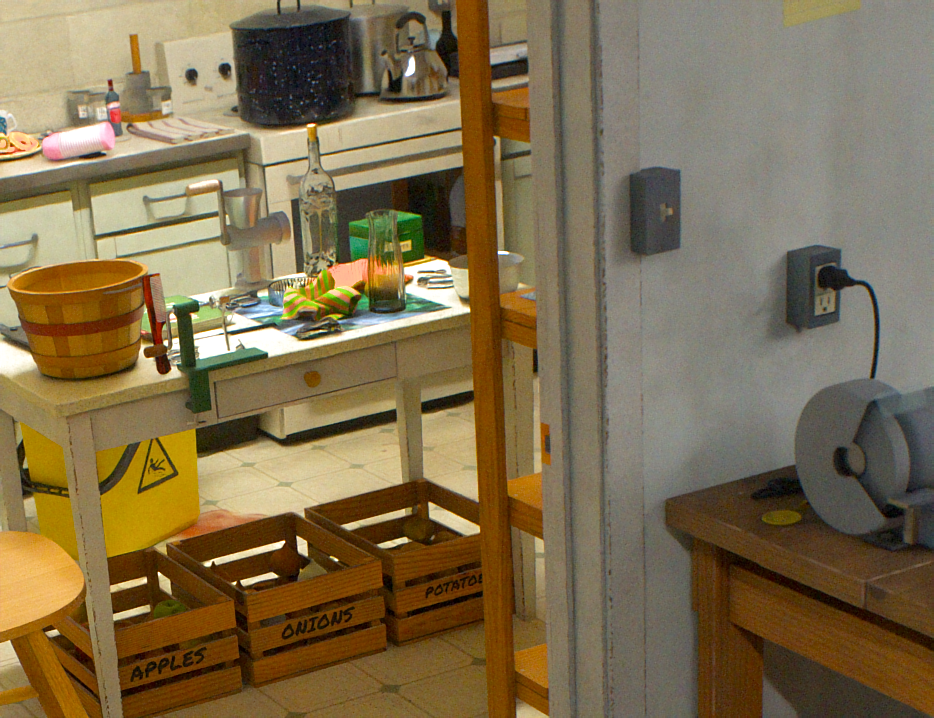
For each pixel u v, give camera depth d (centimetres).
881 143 283.0
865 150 282.3
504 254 442.0
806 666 310.4
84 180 557.7
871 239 287.9
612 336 273.8
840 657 271.3
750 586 284.9
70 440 405.1
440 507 543.6
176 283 578.0
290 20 560.0
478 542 461.1
